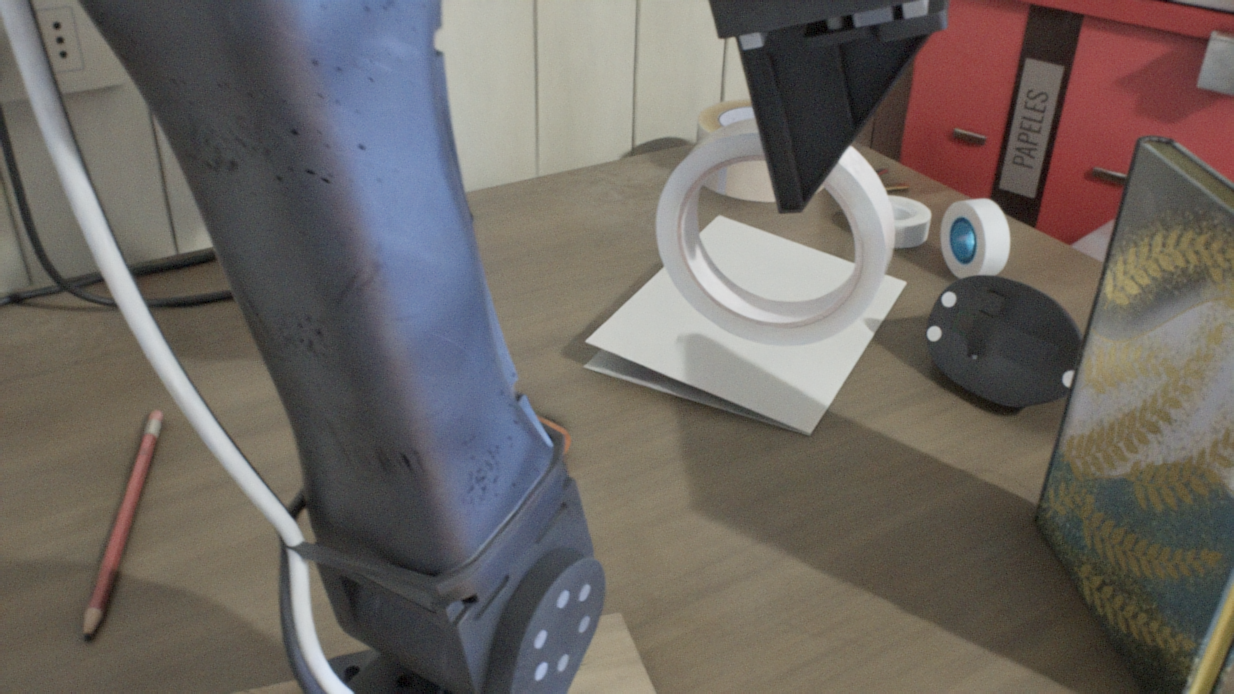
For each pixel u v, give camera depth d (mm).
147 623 515
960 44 1085
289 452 628
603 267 826
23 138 786
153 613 521
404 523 295
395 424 272
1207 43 944
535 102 995
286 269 246
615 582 546
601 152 1054
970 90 1096
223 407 663
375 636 350
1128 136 1015
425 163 245
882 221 462
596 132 1041
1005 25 1050
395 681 378
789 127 448
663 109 1070
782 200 467
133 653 500
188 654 500
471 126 970
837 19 395
